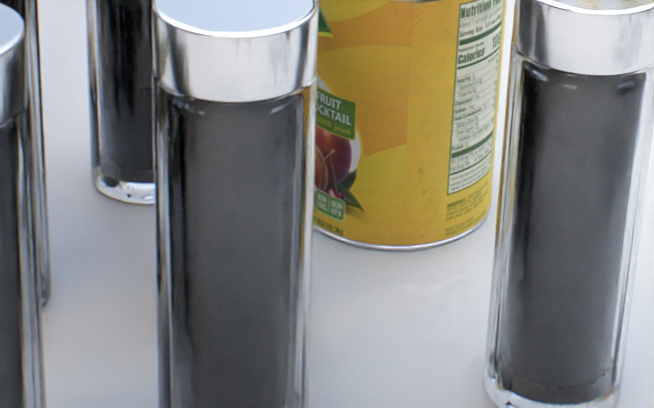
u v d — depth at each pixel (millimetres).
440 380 520
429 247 589
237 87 419
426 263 581
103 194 607
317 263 576
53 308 539
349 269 574
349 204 581
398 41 552
